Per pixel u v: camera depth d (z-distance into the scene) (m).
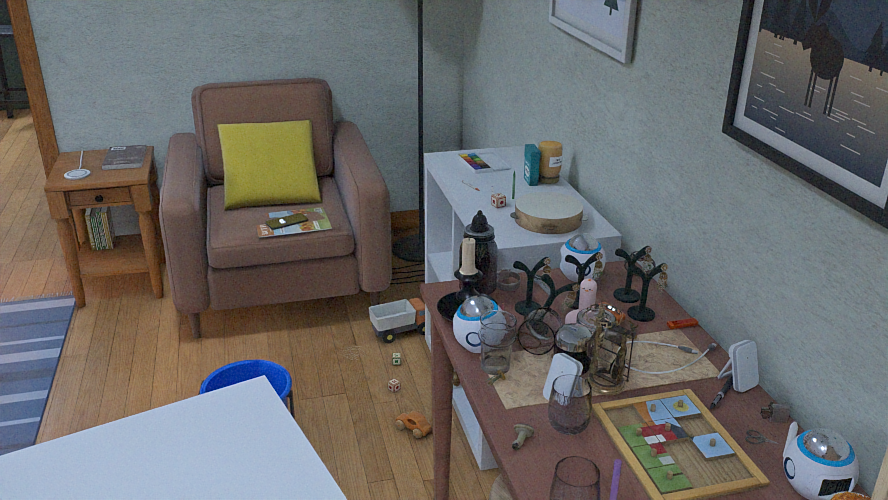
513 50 3.100
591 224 2.343
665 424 1.554
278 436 1.402
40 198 4.400
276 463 1.342
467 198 2.504
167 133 3.603
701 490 1.414
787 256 1.626
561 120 2.706
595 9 2.325
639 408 1.614
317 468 1.332
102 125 3.519
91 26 3.337
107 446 1.375
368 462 2.568
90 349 3.117
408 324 3.180
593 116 2.456
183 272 2.986
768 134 1.618
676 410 1.609
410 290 3.543
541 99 2.865
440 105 3.862
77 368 3.006
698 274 1.963
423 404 2.833
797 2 1.494
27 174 4.707
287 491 1.285
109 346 3.136
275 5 3.480
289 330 3.249
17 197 4.409
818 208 1.523
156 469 1.326
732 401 1.660
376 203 3.057
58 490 1.282
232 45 3.508
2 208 4.278
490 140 3.512
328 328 3.264
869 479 1.466
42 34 3.305
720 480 1.448
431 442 2.656
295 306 3.415
